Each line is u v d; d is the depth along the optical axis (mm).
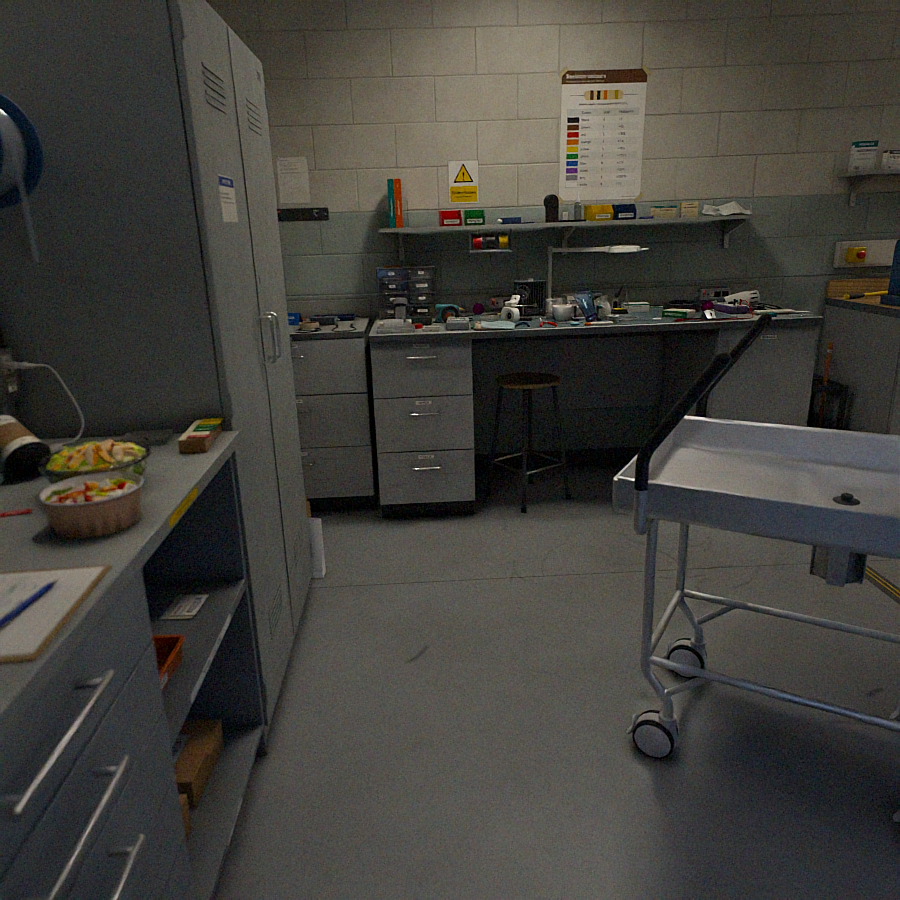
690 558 2959
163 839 1127
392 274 3555
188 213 1548
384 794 1785
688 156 3659
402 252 3711
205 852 1520
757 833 1644
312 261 3721
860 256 3717
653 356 3915
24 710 752
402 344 3149
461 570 2919
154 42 1452
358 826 1694
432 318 3618
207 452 1522
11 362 1556
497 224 3710
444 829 1677
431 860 1598
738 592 2682
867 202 3768
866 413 3589
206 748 1711
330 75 3475
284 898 1523
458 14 3426
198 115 1541
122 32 1445
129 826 1006
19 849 748
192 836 1561
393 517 3470
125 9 1434
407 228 3450
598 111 3576
